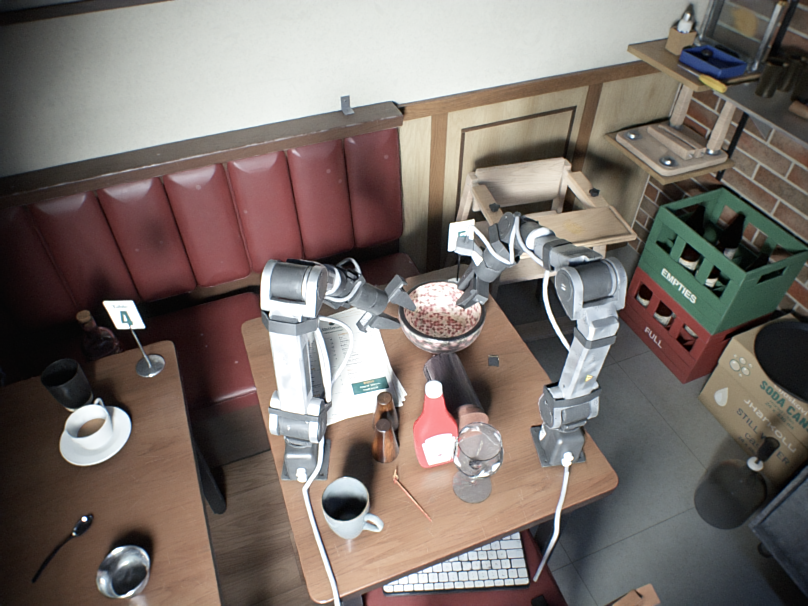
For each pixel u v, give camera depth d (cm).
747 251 207.9
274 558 174.4
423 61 175.5
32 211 154.4
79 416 116.1
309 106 171.7
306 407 101.0
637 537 177.8
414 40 169.9
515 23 178.2
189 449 116.2
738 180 209.0
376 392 125.6
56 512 106.8
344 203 188.5
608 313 89.8
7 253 157.3
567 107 207.7
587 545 176.3
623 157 236.5
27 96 141.6
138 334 177.5
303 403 100.0
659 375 222.1
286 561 173.7
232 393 163.4
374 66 170.8
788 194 191.7
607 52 198.4
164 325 180.1
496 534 103.6
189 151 159.3
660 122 228.4
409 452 115.5
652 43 198.8
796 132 155.0
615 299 90.3
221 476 193.7
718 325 193.5
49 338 184.8
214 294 198.1
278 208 180.1
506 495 108.8
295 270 90.7
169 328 179.3
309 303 90.3
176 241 174.9
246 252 187.6
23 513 106.6
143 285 179.1
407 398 124.7
